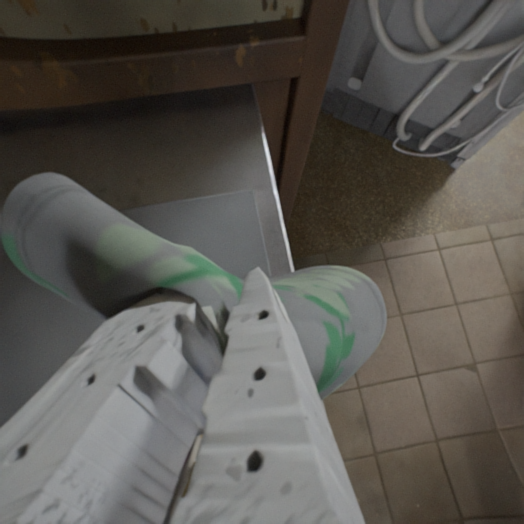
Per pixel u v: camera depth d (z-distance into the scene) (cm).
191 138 34.5
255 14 29.9
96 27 28.7
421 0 93.1
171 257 6.7
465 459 118.9
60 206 7.6
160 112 35.0
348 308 11.6
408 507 114.9
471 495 116.7
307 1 28.9
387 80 119.0
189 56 30.1
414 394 122.9
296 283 11.9
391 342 126.6
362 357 13.3
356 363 12.7
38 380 28.4
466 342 127.8
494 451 119.9
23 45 28.9
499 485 117.8
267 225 32.8
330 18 29.7
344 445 118.1
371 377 123.5
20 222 7.8
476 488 117.2
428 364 125.5
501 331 129.3
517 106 107.7
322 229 135.4
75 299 8.2
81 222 7.4
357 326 11.7
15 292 29.9
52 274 7.9
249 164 34.1
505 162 145.5
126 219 7.8
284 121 43.9
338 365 10.3
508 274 134.5
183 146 34.2
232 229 32.0
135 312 6.4
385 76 118.0
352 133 145.6
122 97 33.0
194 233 31.8
